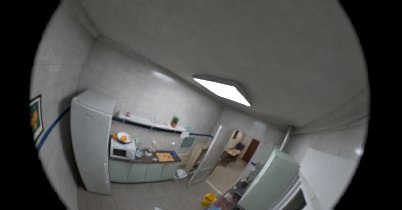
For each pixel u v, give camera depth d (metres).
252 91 0.794
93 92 0.865
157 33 0.492
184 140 2.441
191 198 1.713
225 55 0.476
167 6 0.250
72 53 0.328
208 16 0.259
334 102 0.160
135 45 0.866
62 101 0.335
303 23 0.094
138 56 1.266
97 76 0.920
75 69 0.507
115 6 0.227
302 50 0.166
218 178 2.967
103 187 0.642
